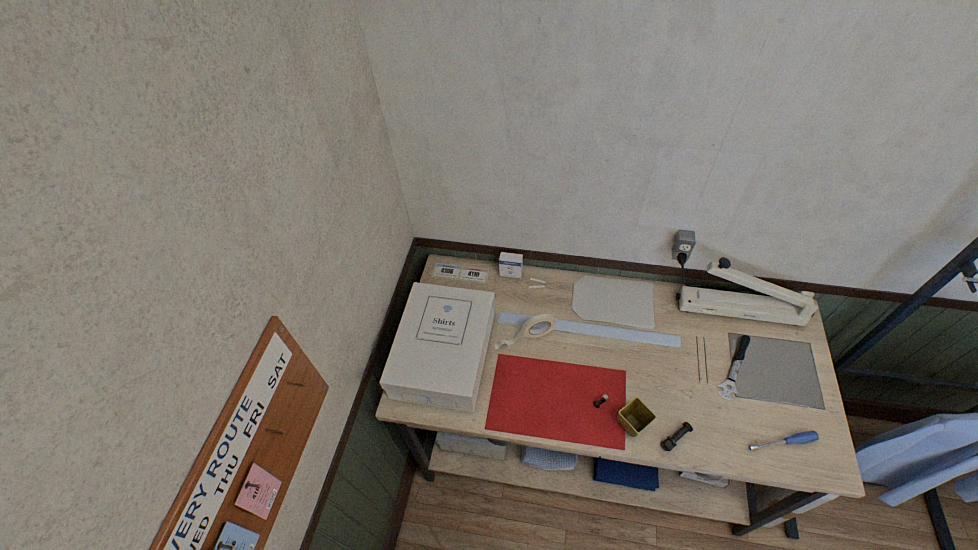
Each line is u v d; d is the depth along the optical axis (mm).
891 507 2231
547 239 1837
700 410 1597
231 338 928
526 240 1862
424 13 1236
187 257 795
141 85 674
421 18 1248
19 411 569
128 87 656
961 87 1159
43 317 583
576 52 1249
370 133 1433
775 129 1325
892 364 2093
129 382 714
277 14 946
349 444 1551
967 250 1384
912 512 2216
